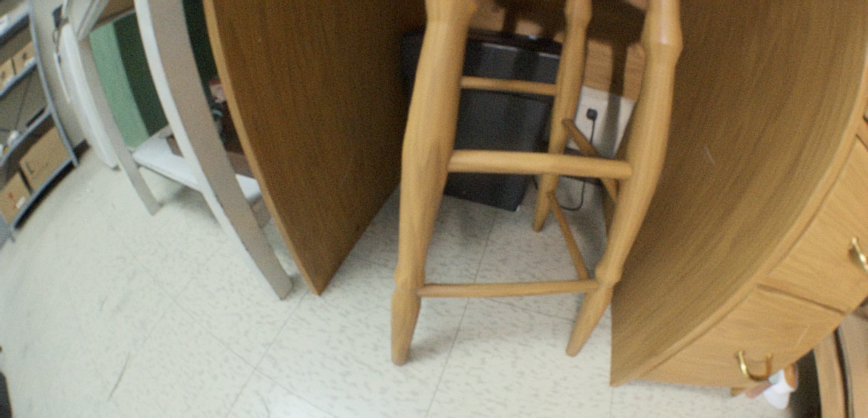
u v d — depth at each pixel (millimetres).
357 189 581
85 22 196
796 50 91
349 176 539
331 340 468
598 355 445
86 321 368
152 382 336
